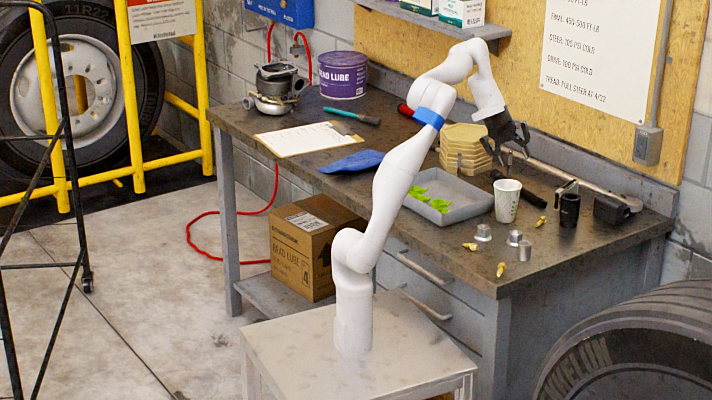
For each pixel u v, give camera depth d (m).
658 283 2.936
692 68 2.616
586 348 2.116
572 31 2.934
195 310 4.031
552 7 2.977
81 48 4.857
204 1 4.991
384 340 2.535
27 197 3.159
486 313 2.553
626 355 2.015
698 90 2.646
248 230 4.689
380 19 3.731
